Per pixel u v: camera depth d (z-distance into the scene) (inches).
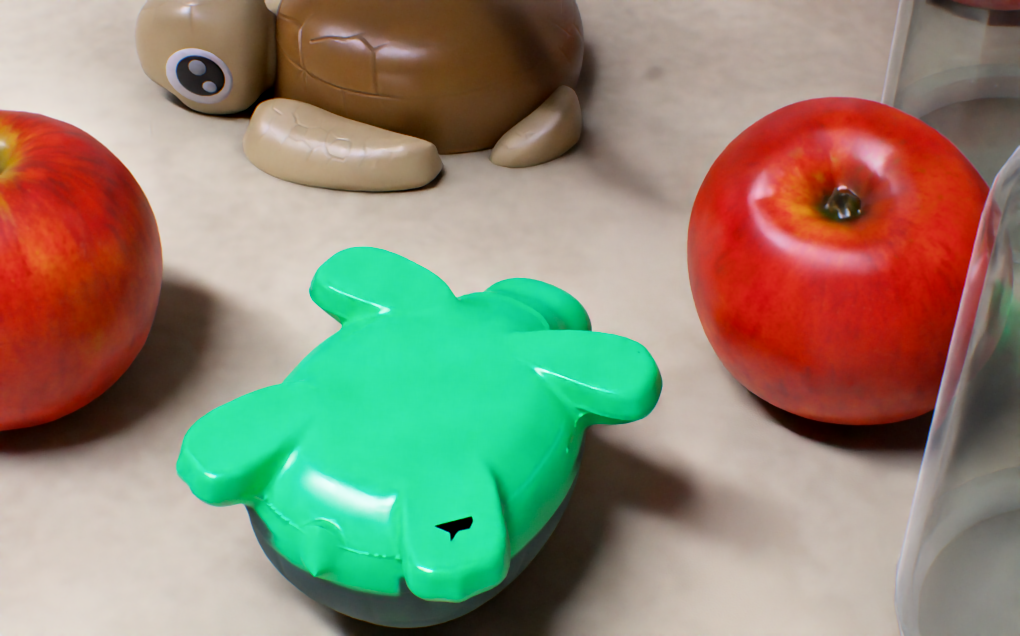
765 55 20.47
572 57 19.02
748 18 21.00
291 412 13.78
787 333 14.94
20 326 14.64
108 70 19.98
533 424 13.83
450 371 14.12
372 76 18.43
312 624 14.54
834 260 14.65
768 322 14.99
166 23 18.73
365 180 18.41
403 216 18.27
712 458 15.95
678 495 15.63
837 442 16.12
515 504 13.50
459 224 18.20
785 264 14.76
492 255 17.87
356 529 13.23
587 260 17.84
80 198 14.86
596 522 15.38
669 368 16.76
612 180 18.77
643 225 18.25
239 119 19.39
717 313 15.42
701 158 19.07
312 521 13.32
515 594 14.81
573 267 17.76
